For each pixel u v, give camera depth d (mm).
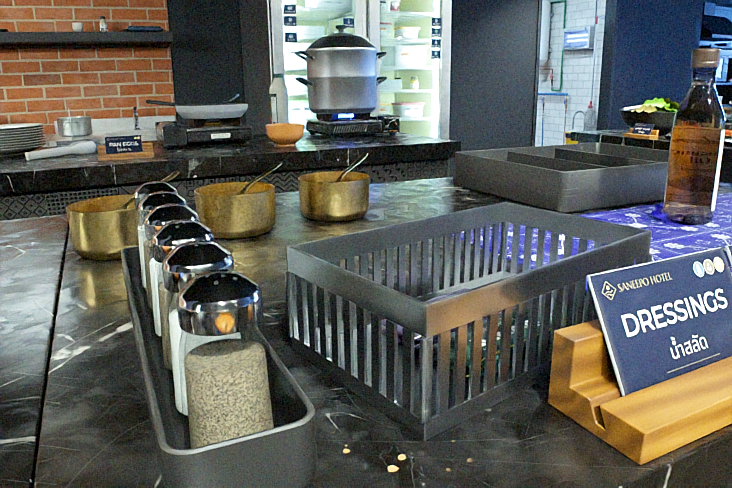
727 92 9586
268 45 3378
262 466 218
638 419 250
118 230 541
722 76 9084
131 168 1671
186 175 1746
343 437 270
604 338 282
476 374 278
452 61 4740
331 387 316
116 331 390
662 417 251
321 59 2281
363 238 372
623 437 251
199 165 1756
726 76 9166
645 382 280
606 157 908
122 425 280
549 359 318
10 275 509
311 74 2339
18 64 3403
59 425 279
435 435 270
